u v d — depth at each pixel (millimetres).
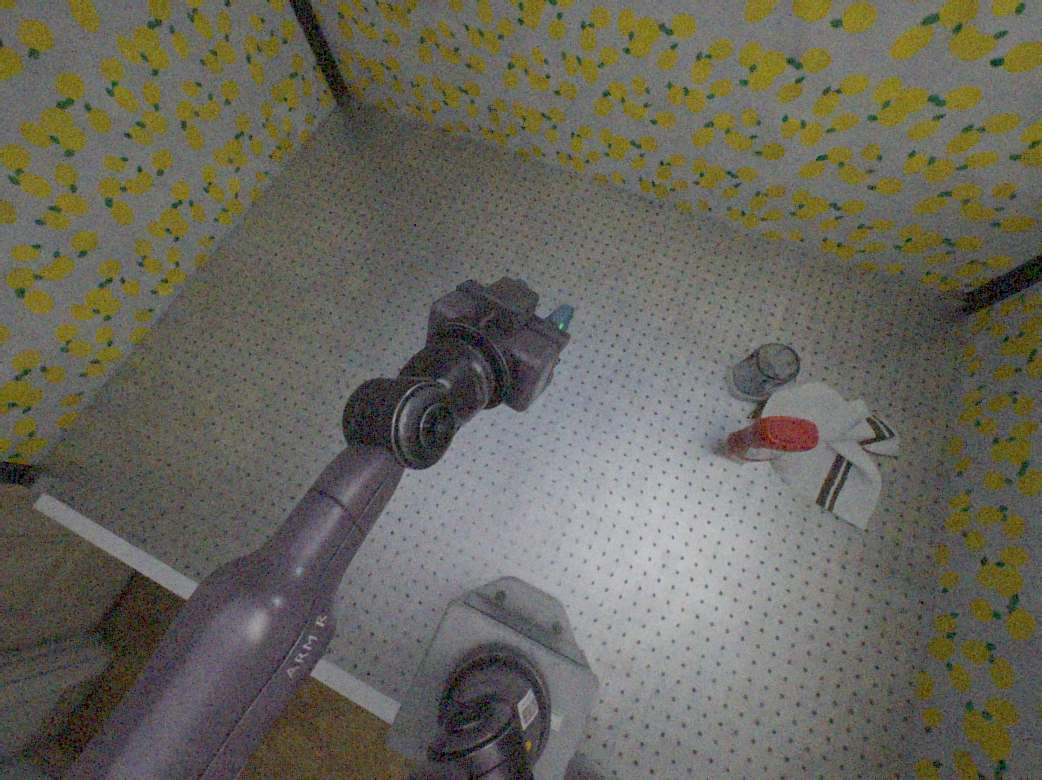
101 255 731
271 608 155
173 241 830
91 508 737
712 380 787
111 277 757
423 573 688
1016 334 705
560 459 745
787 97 649
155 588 1382
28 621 1137
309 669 170
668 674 633
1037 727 478
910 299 836
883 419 744
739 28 599
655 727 612
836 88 612
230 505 732
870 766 591
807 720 610
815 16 554
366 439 214
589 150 890
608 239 900
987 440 676
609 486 727
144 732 133
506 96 861
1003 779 487
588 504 718
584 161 921
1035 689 493
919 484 716
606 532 702
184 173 800
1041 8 469
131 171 722
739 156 763
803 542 690
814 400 743
